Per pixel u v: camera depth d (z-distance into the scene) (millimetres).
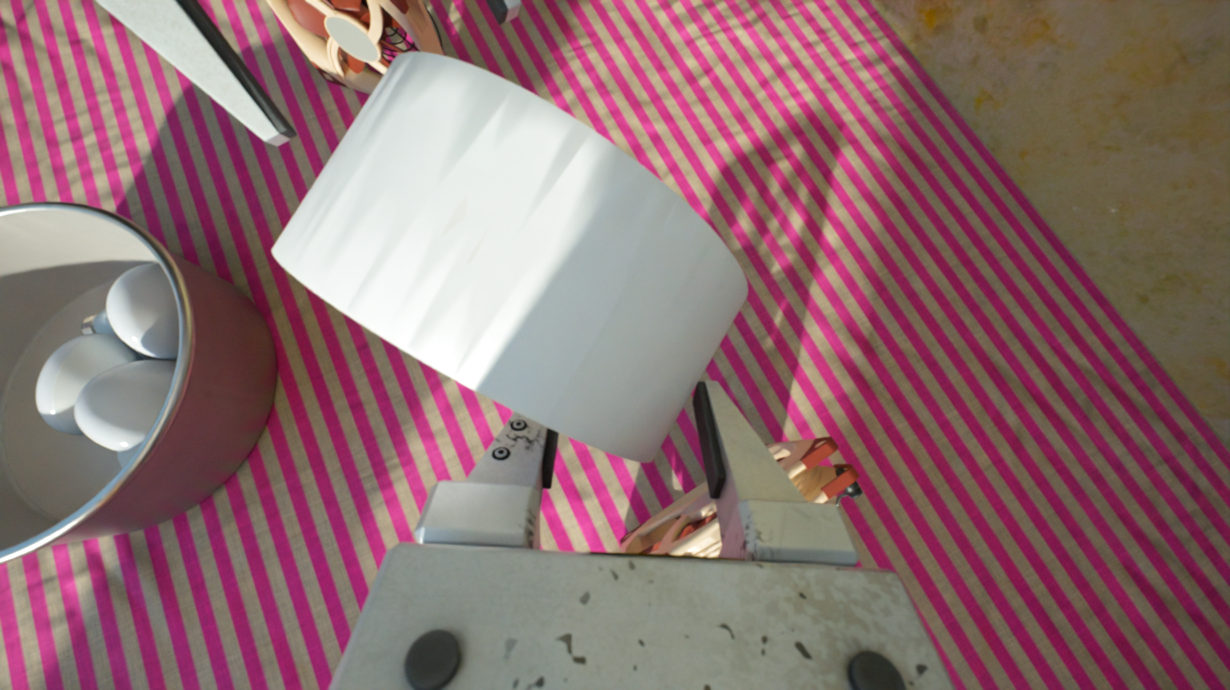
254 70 490
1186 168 356
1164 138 360
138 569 373
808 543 81
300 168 463
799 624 62
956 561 383
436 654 55
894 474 399
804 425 409
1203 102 334
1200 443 410
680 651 58
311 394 409
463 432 403
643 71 497
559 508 389
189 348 313
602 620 61
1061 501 396
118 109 476
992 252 452
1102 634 372
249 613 366
